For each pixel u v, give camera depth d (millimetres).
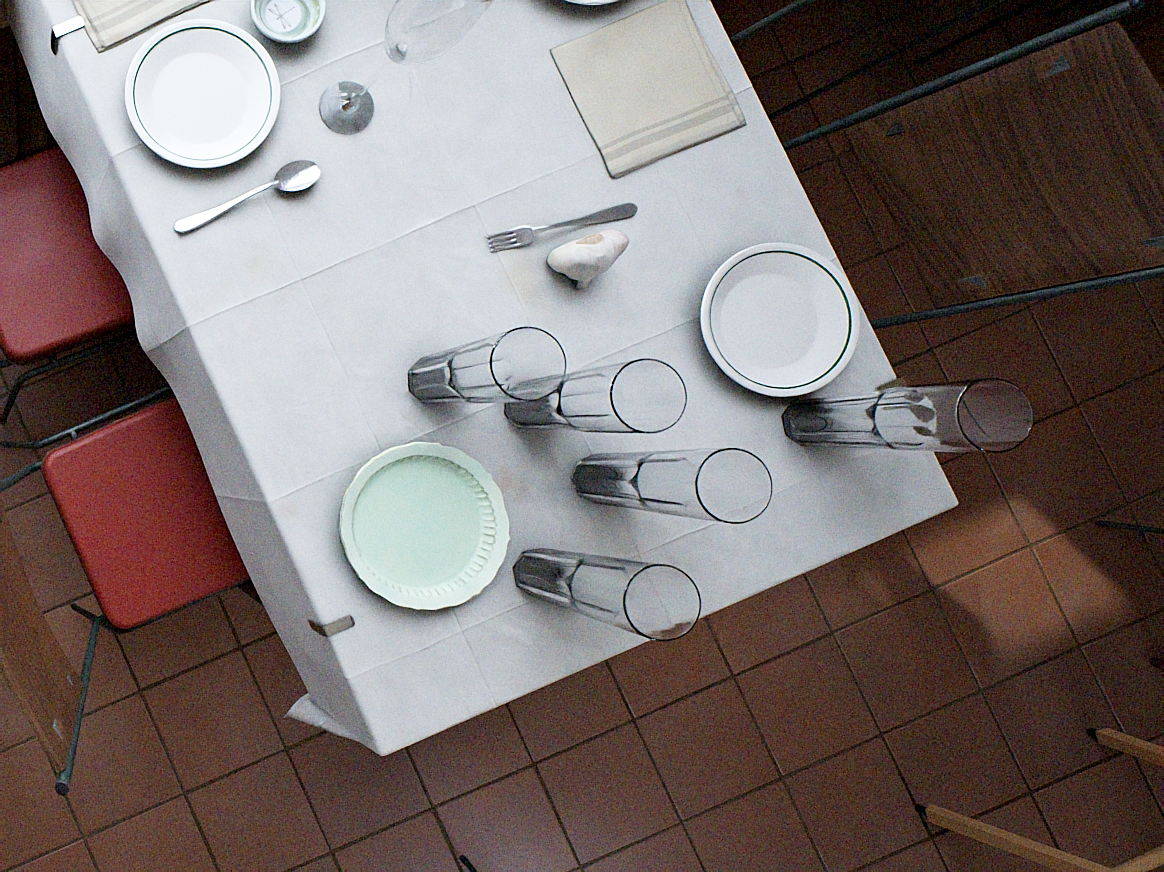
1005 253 725
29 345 954
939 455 1404
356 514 644
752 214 665
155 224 666
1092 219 669
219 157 652
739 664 1386
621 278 662
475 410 657
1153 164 628
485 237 664
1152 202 636
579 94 667
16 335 955
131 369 1416
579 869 1370
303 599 671
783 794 1375
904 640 1388
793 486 653
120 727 1383
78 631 1392
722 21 1444
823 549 651
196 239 665
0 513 746
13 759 1382
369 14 674
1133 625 1388
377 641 648
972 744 1379
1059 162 674
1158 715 1380
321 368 659
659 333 660
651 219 665
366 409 657
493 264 663
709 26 673
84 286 958
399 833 1373
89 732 1383
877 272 1420
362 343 660
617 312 661
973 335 1415
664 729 1381
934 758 1378
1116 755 1378
